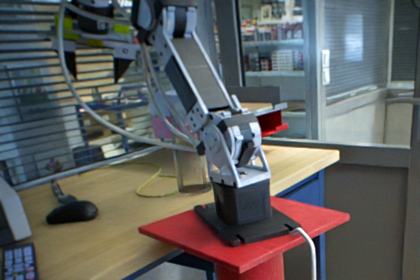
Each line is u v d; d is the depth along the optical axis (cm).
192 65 74.7
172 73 74.3
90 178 128.2
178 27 74.1
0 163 156.4
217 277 84.0
